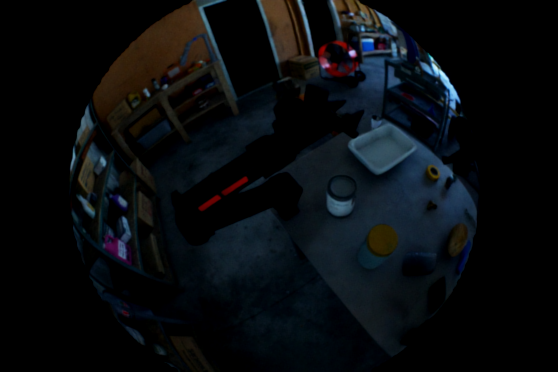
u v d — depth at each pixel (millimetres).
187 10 1341
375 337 313
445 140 1578
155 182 2259
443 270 340
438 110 1263
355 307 388
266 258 1373
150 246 1406
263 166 396
